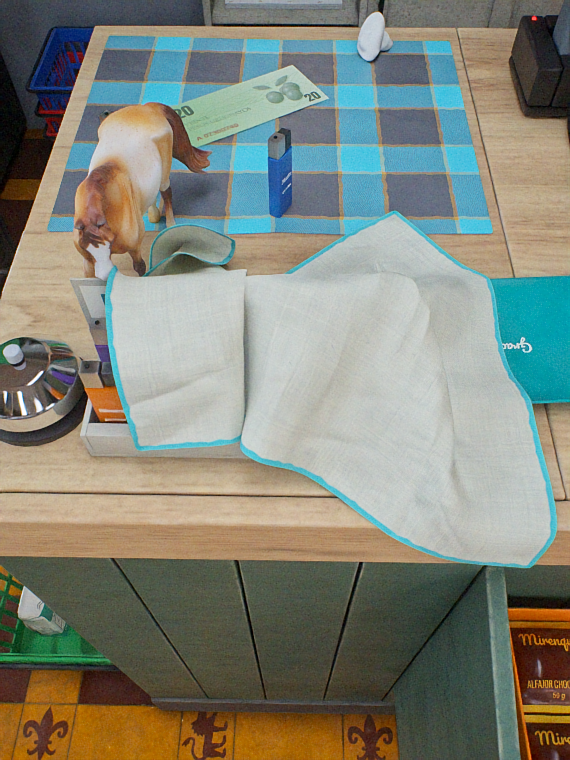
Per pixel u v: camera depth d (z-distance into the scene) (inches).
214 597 24.02
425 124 26.21
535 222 23.12
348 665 34.17
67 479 17.63
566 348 19.84
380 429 16.82
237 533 17.48
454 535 16.73
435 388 16.26
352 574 21.49
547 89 25.32
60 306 21.01
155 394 15.79
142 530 17.42
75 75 79.51
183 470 17.77
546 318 20.49
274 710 47.19
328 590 23.04
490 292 20.52
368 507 17.03
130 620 27.06
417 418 16.46
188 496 17.41
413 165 24.82
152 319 15.71
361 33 28.57
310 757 46.50
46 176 24.56
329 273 21.67
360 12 64.20
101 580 22.51
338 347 15.89
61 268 21.94
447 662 25.52
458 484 17.02
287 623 27.03
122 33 30.15
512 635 23.17
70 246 22.51
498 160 25.02
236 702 44.59
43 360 17.64
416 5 63.98
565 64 24.74
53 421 17.84
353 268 21.79
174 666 35.21
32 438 17.99
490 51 29.24
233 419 16.34
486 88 27.66
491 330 20.03
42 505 17.25
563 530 16.95
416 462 16.58
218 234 20.75
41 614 46.47
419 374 16.26
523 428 18.02
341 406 16.59
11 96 80.51
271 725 47.64
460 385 18.44
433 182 24.27
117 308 15.61
